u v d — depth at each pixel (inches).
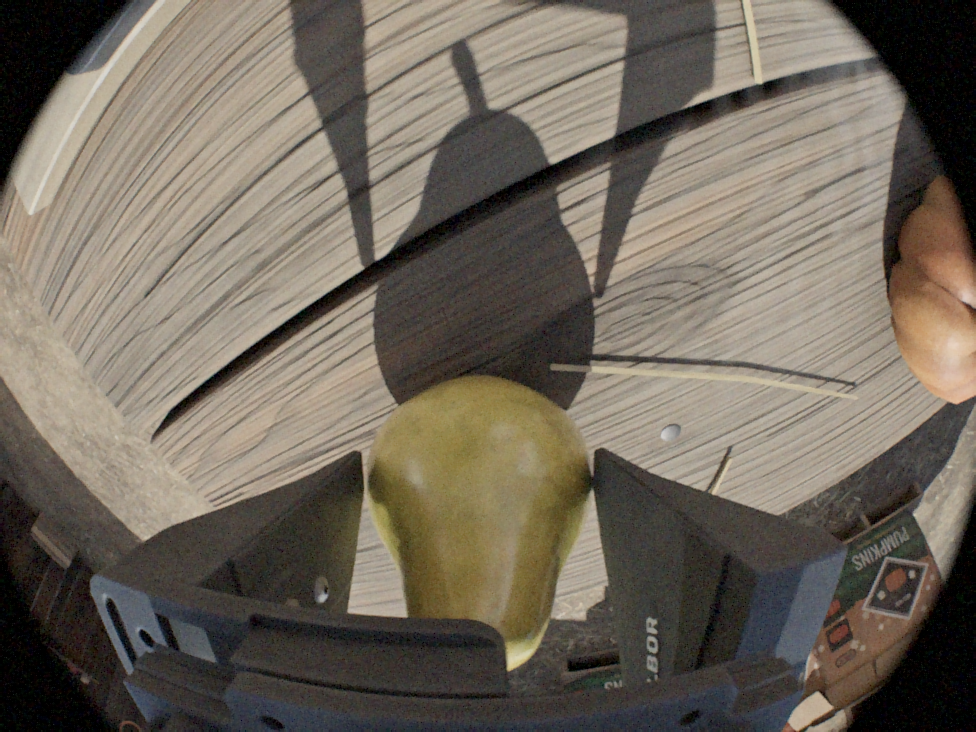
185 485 63.56
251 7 3.20
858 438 6.62
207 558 2.13
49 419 57.88
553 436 4.54
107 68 2.80
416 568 3.96
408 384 6.06
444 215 4.78
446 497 4.13
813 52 3.10
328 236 4.89
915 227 3.53
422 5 3.39
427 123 4.17
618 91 3.88
